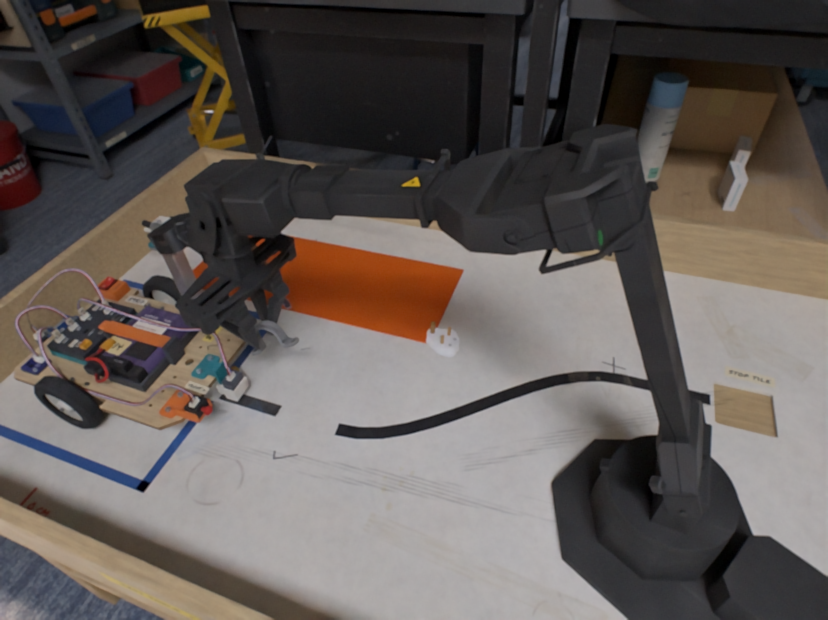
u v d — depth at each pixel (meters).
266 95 1.136
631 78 1.517
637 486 0.520
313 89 1.085
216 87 2.987
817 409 0.668
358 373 0.750
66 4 2.090
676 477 0.437
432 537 0.577
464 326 0.806
